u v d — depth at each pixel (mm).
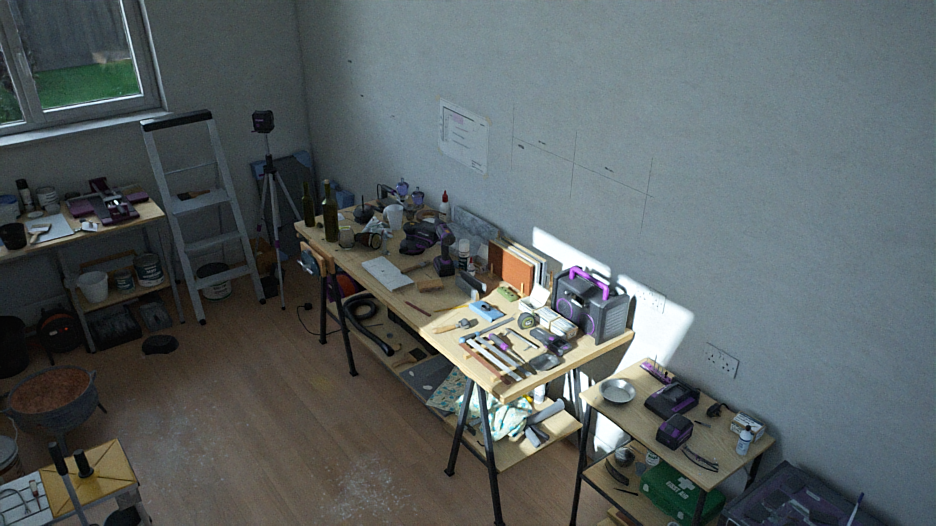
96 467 2789
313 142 5113
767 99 2192
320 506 3265
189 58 4391
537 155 3157
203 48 4415
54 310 4057
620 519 3182
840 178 2085
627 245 2880
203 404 3864
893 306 2078
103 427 3708
